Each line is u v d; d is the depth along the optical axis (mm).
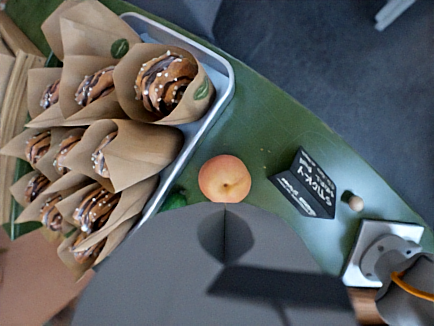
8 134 233
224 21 1135
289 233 67
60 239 1354
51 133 250
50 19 171
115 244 328
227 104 326
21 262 992
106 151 161
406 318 164
